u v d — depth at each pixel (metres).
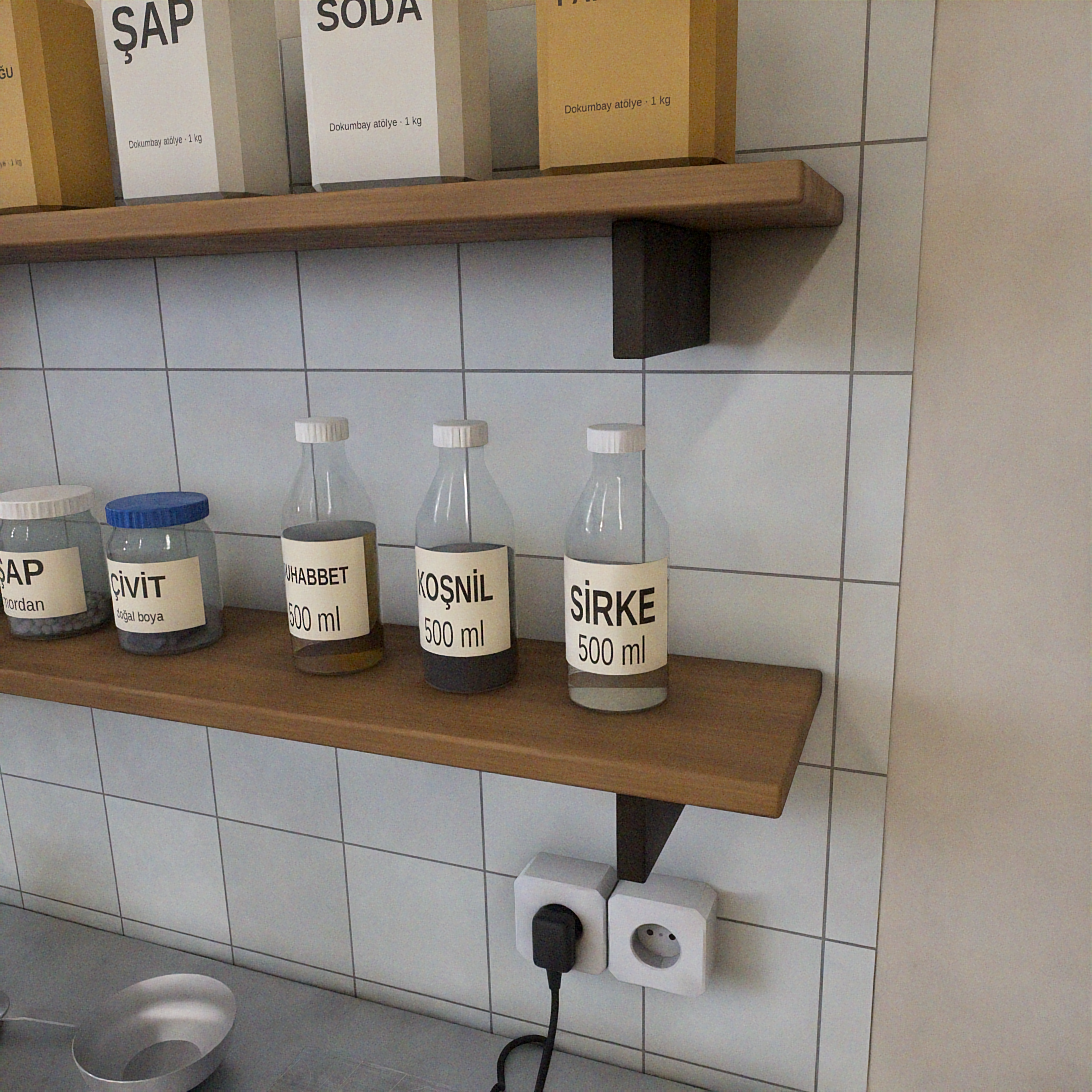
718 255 0.717
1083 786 0.711
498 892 0.918
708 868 0.834
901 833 0.768
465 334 0.802
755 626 0.771
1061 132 0.625
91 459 0.976
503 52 0.739
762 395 0.728
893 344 0.688
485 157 0.677
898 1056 0.812
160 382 0.924
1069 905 0.734
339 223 0.598
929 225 0.664
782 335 0.713
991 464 0.684
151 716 0.749
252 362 0.882
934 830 0.758
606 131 0.590
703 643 0.789
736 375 0.732
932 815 0.756
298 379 0.869
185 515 0.806
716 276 0.721
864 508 0.720
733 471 0.749
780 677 0.743
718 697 0.709
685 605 0.787
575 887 0.837
